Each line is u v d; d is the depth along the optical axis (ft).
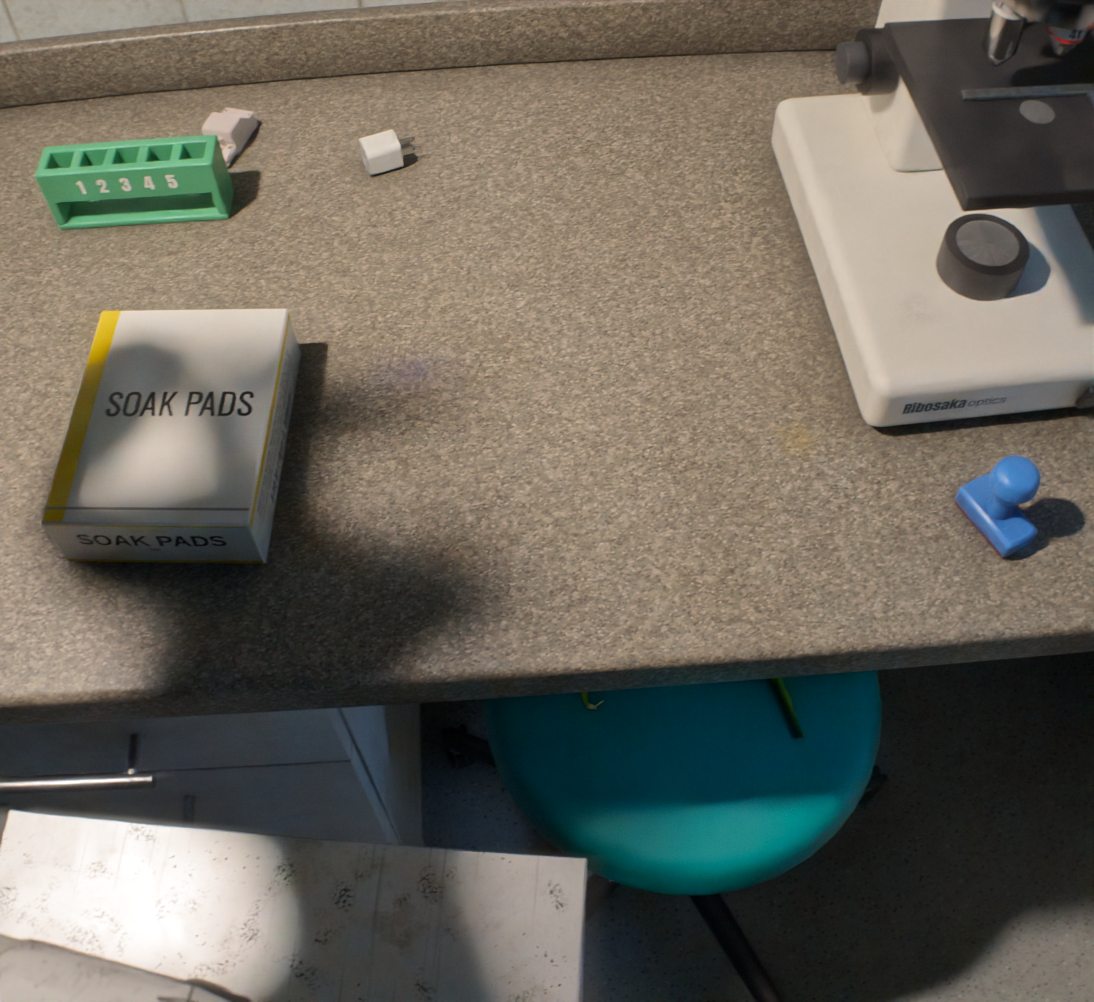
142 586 2.514
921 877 4.581
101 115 3.346
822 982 4.381
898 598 2.459
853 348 2.650
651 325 2.866
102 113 3.351
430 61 3.375
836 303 2.736
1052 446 2.655
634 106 3.296
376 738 3.377
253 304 2.933
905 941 4.451
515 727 3.244
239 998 1.412
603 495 2.611
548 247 3.011
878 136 2.896
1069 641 2.458
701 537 2.549
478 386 2.778
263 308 2.925
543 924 2.381
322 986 2.322
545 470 2.649
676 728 3.222
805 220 2.903
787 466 2.641
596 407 2.738
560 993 2.307
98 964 1.255
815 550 2.525
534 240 3.025
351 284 2.960
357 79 3.390
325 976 2.332
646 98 3.314
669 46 3.381
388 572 2.520
